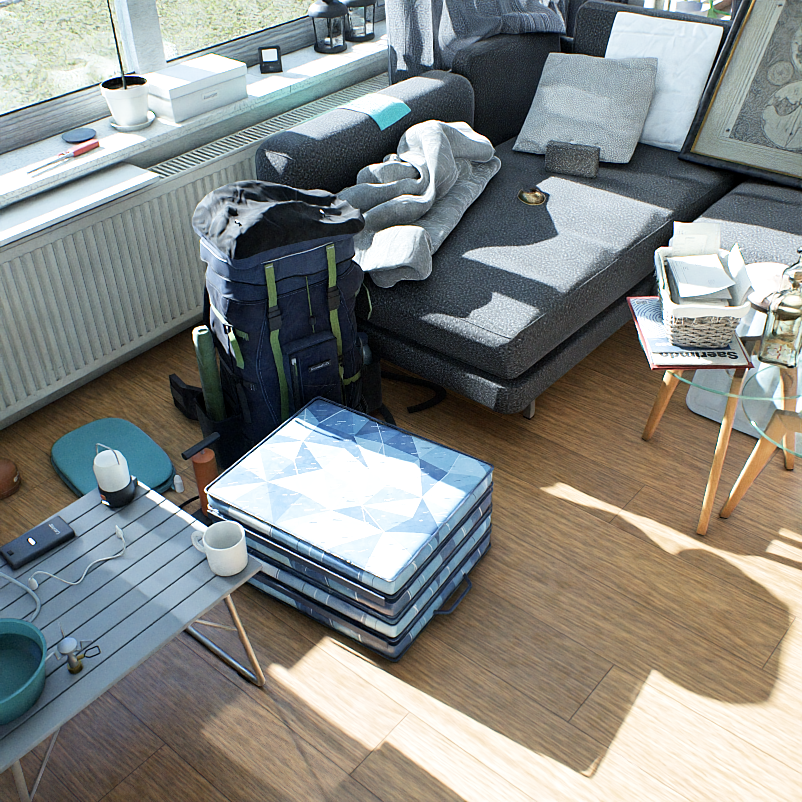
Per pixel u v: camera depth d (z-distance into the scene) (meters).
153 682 2.125
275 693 2.092
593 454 2.707
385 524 2.116
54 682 1.648
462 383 2.659
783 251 2.747
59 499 2.623
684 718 2.010
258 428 2.566
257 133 3.135
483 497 2.285
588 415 2.852
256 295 2.358
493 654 2.158
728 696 2.050
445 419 2.858
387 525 2.113
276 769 1.944
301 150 2.848
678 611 2.241
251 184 2.420
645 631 2.197
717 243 2.383
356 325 2.600
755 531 2.443
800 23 3.127
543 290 2.624
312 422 2.422
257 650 2.187
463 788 1.897
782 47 3.150
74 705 1.609
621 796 1.873
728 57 3.232
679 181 3.157
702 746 1.956
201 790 1.911
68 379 2.848
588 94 3.338
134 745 1.998
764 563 2.354
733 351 2.259
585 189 3.116
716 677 2.090
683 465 2.657
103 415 2.926
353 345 2.602
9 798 1.910
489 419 2.851
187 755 1.976
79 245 2.704
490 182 3.185
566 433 2.786
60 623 1.753
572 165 3.184
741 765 1.919
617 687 2.077
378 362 2.767
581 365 3.062
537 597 2.289
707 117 3.262
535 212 2.995
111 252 2.802
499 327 2.518
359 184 2.870
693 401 2.838
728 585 2.301
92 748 1.996
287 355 2.459
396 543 2.068
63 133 2.922
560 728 2.000
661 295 2.336
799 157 3.083
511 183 3.169
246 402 2.523
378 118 3.047
